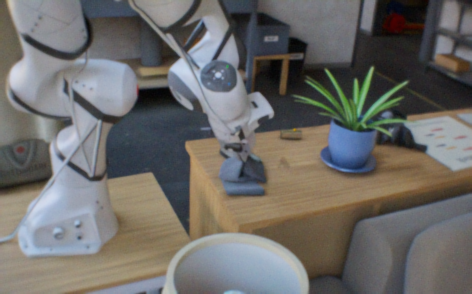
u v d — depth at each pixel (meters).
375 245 1.025
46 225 0.904
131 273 0.889
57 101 0.813
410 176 1.210
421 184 1.174
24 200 1.083
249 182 1.138
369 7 6.259
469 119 1.602
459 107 3.983
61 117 0.861
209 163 1.218
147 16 0.709
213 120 0.921
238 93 0.847
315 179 1.173
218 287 0.766
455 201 1.142
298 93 4.015
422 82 4.566
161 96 3.771
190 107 0.920
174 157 2.860
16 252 0.913
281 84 3.927
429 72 4.921
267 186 1.131
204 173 1.183
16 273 0.858
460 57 4.702
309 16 4.405
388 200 1.134
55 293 0.822
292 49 4.114
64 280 0.855
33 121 1.442
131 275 0.884
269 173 1.188
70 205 0.909
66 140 0.868
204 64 0.861
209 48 0.913
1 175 2.059
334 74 4.581
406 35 6.603
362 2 4.535
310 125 3.413
